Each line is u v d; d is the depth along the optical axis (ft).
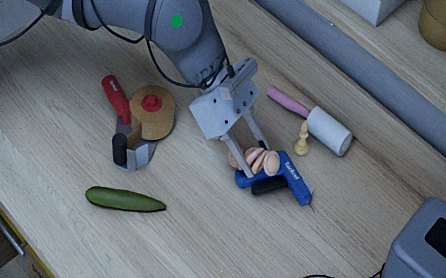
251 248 5.388
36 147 5.855
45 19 6.695
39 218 5.479
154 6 4.658
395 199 5.668
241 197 5.640
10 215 5.515
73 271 5.237
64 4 4.774
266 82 6.322
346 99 5.883
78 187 5.649
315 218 5.550
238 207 5.587
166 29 4.708
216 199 5.623
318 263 5.330
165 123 5.832
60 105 6.110
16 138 5.902
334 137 5.792
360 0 4.387
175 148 5.888
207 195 5.641
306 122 5.743
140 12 4.686
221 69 5.038
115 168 5.760
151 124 5.786
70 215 5.503
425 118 5.472
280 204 5.613
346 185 5.731
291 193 5.674
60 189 5.633
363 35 4.350
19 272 7.930
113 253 5.331
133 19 4.714
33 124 5.988
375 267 5.320
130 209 5.496
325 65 5.901
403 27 4.407
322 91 6.060
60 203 5.561
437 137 5.457
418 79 4.162
